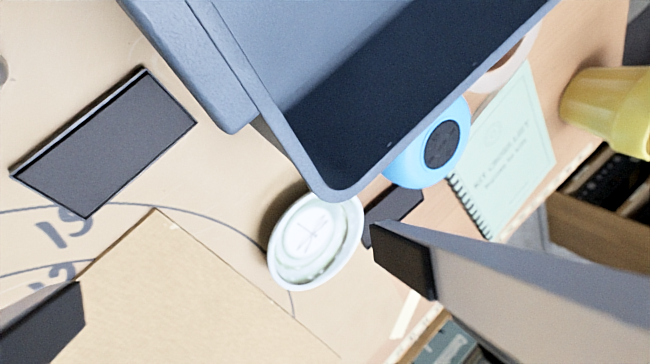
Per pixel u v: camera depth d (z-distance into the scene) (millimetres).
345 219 382
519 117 495
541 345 55
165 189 283
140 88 243
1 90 218
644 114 473
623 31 566
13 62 216
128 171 257
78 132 235
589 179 2770
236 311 358
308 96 308
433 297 81
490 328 65
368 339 507
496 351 2177
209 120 282
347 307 458
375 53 311
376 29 326
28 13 213
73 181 243
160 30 153
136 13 148
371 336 508
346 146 262
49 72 225
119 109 241
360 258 439
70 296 92
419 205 465
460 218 526
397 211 432
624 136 494
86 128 236
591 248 2795
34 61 220
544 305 53
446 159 358
